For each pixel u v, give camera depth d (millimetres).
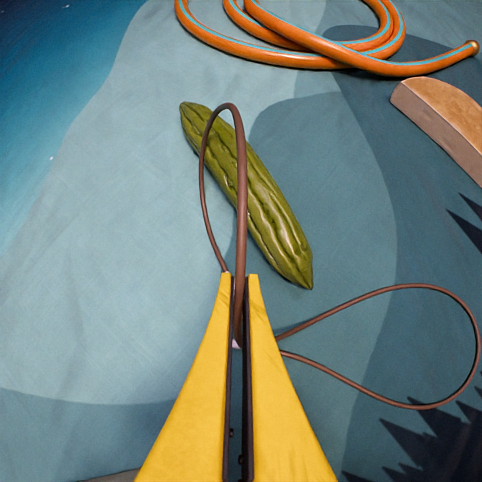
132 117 272
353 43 278
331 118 266
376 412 193
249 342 86
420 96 239
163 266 229
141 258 231
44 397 199
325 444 188
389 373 201
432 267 223
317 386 200
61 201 248
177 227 238
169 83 284
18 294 224
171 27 314
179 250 232
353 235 232
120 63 297
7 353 209
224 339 85
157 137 264
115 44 309
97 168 256
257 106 271
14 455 184
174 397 201
